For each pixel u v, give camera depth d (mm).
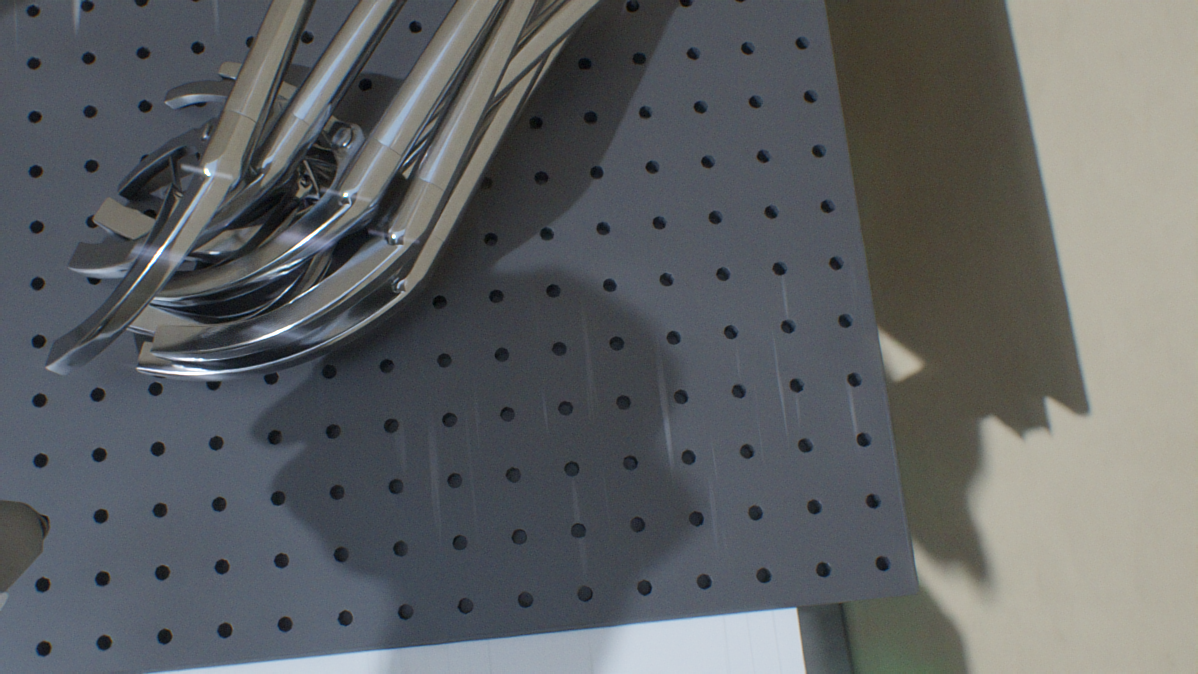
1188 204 547
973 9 759
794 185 521
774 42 534
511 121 497
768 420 501
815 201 519
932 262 886
